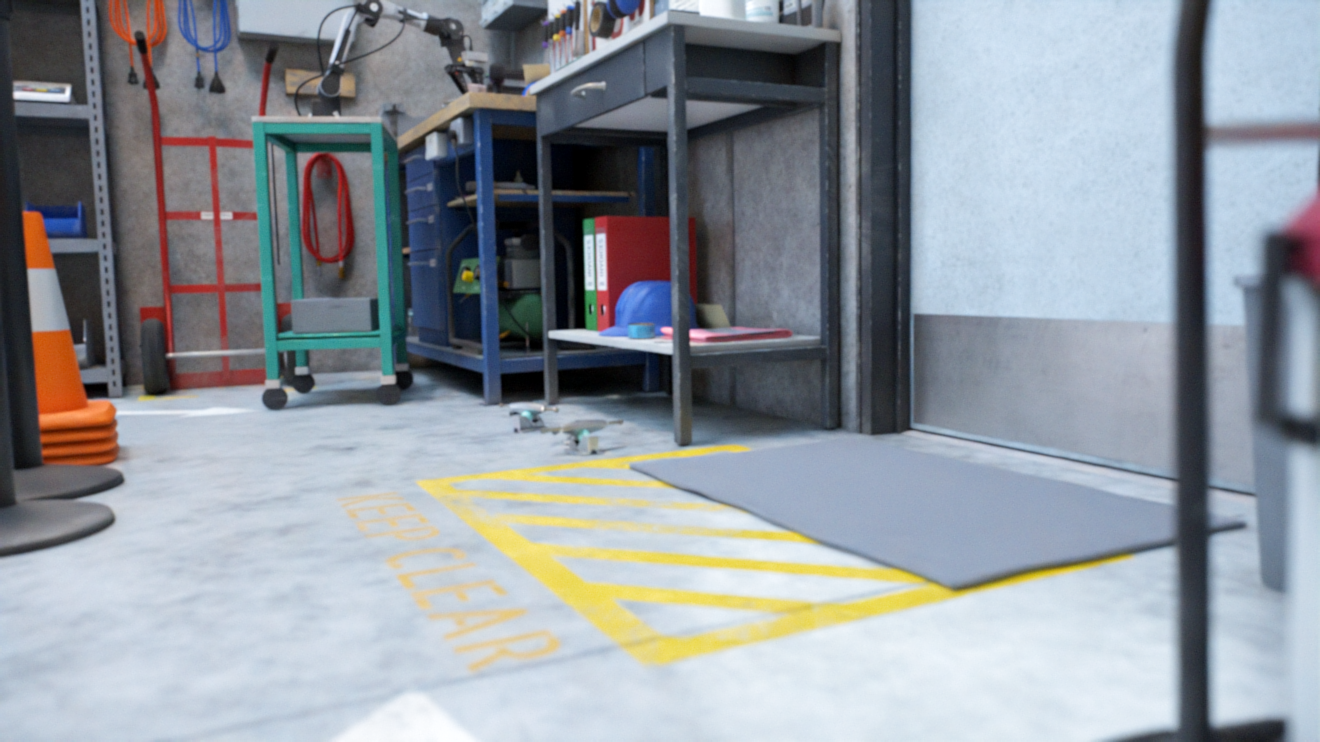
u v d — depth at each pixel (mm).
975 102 1975
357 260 3961
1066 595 1092
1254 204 1481
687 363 2072
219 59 3679
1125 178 1677
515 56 4181
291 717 827
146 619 1078
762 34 2105
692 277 2755
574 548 1322
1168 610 1038
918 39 2111
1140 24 1635
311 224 3871
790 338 2261
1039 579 1149
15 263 1721
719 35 2105
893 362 2188
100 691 889
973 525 1376
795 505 1509
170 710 846
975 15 1961
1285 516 1072
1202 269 567
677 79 2014
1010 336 1927
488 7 3968
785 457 1905
